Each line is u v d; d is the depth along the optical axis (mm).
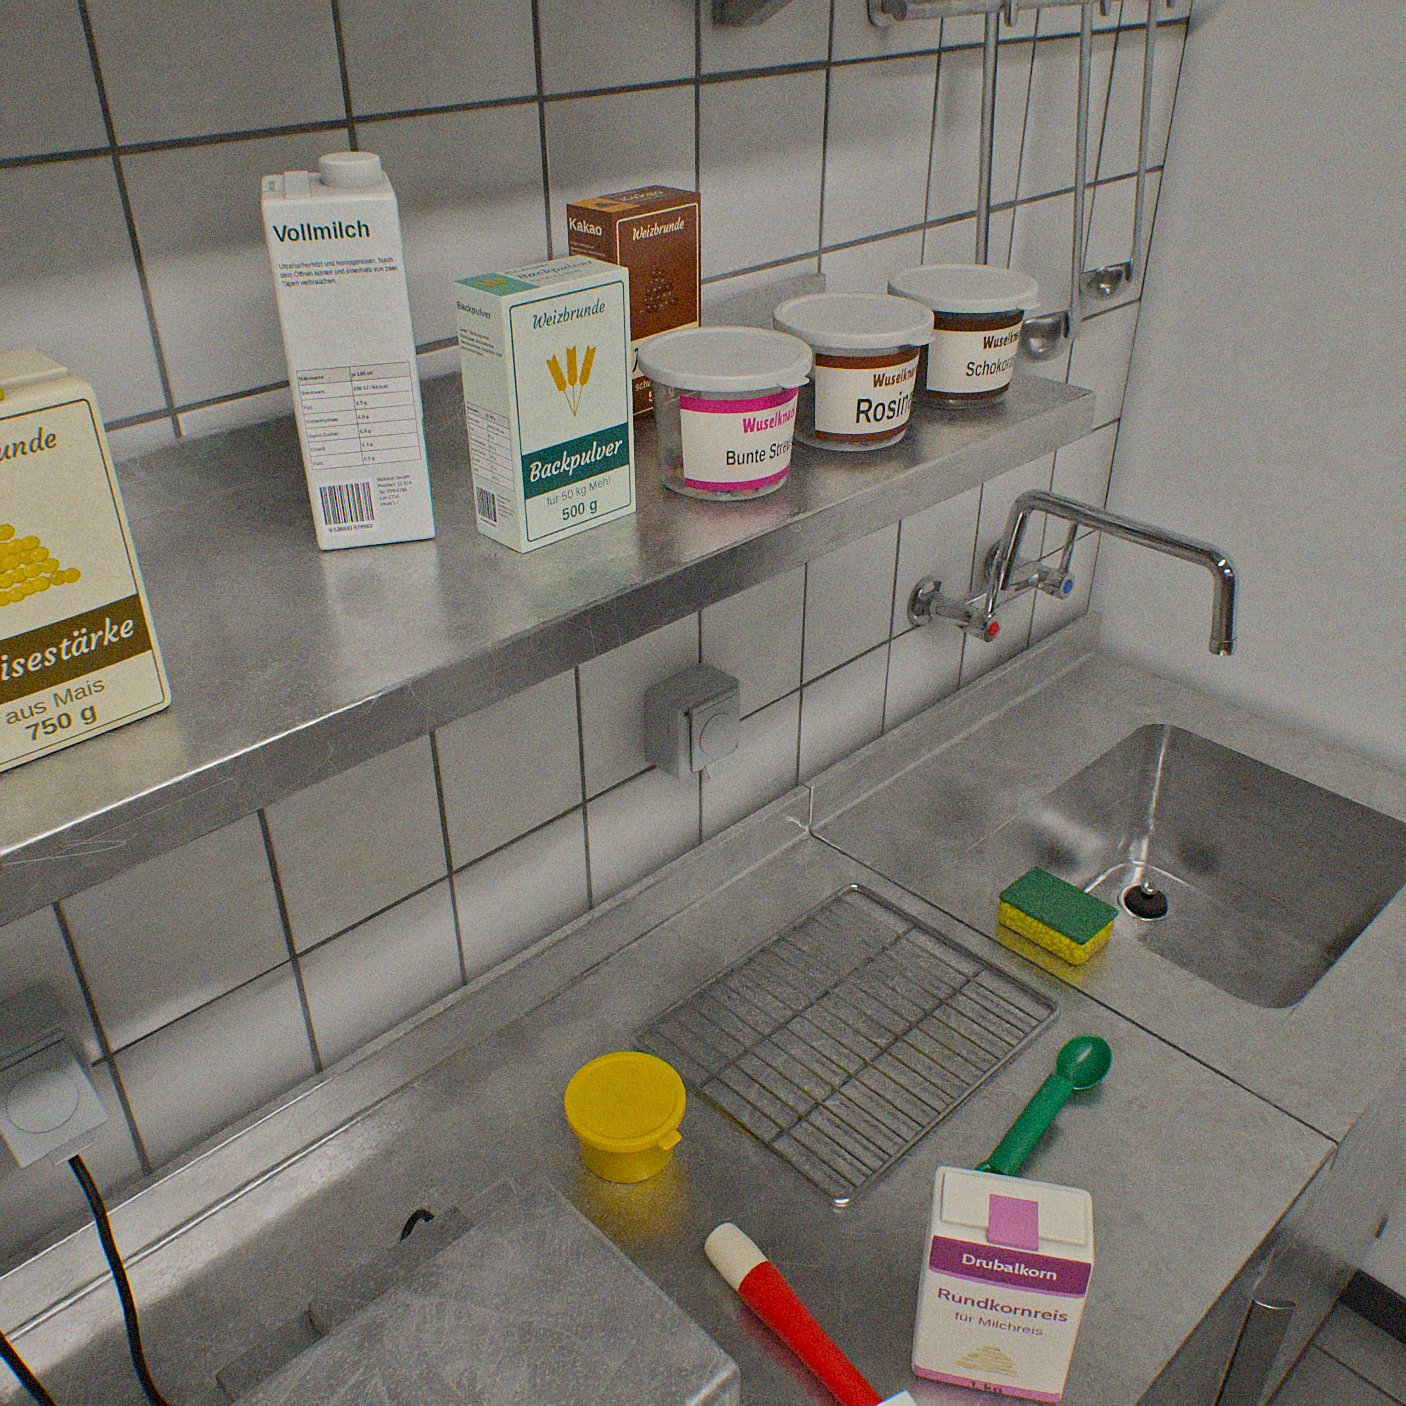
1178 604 1741
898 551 1460
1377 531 1518
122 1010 968
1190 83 1483
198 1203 1046
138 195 761
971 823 1497
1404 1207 1837
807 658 1413
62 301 754
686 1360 767
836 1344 941
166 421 824
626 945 1319
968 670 1673
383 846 1087
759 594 1311
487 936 1221
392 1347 774
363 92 831
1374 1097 1158
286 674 657
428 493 777
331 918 1077
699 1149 1110
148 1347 960
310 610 715
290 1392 751
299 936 1061
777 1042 1213
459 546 785
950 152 1257
